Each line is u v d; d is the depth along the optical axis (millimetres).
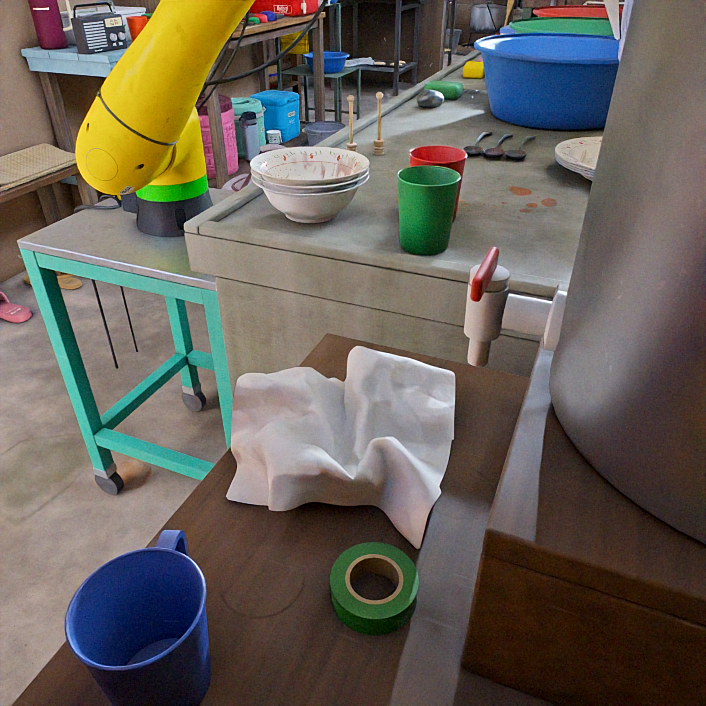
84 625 344
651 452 302
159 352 2034
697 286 255
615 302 301
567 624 328
